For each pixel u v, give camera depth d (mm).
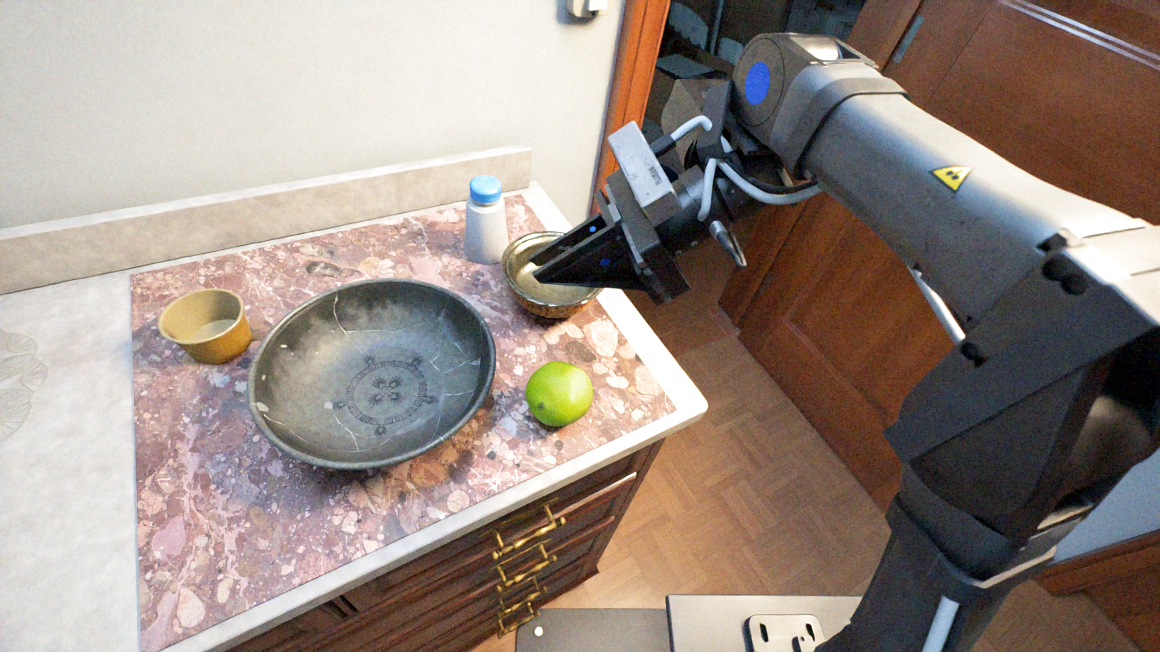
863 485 1523
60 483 432
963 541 241
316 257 637
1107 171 860
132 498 432
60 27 446
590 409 549
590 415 544
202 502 435
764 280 1700
